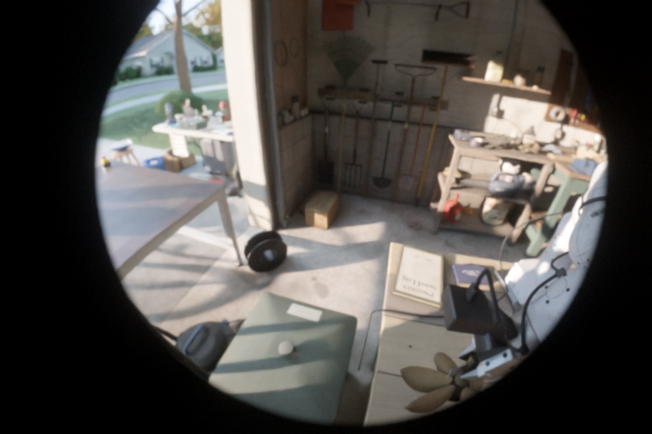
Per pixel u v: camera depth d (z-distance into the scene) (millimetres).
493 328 197
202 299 1348
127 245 822
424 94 2129
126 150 2376
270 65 1447
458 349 452
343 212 2349
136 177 1342
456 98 2076
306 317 770
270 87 1548
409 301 568
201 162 3211
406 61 2041
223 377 554
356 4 1920
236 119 1623
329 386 580
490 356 217
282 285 1526
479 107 2060
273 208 1978
